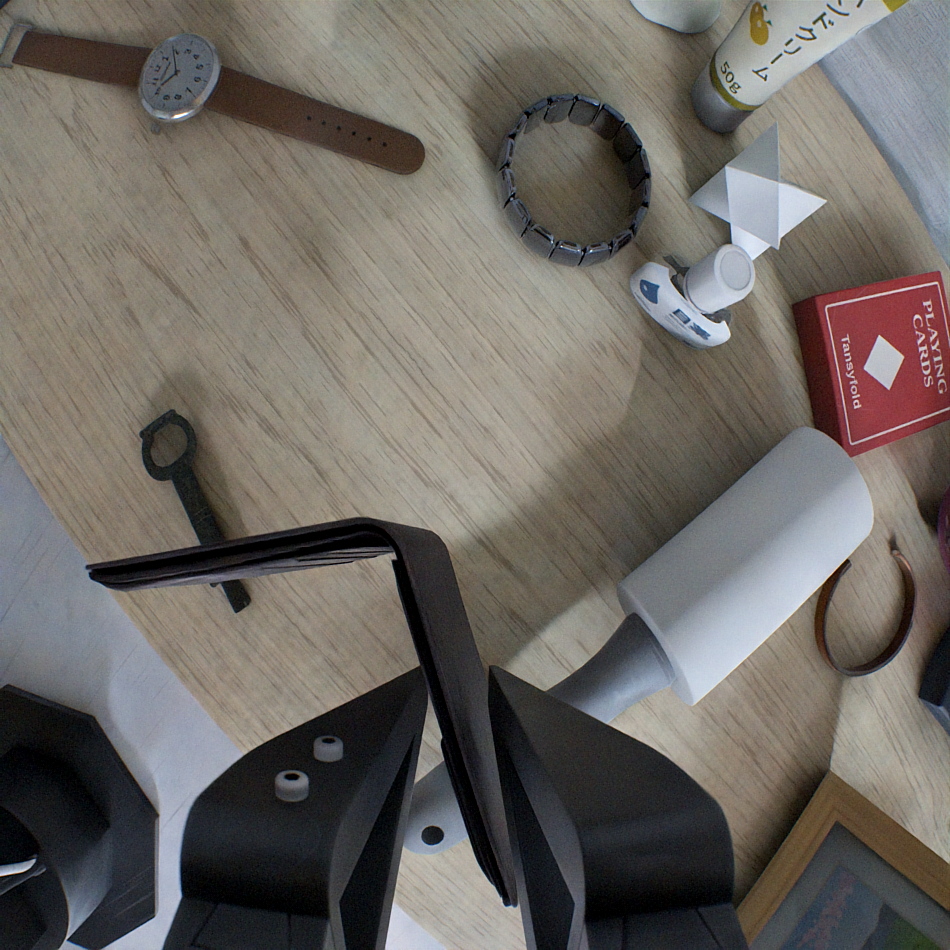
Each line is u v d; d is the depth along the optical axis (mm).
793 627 269
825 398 253
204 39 225
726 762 267
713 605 209
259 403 243
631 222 237
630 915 62
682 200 258
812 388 262
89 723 382
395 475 249
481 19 247
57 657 387
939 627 280
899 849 226
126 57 226
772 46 194
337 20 241
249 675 245
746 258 199
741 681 267
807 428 234
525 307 252
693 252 259
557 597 257
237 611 235
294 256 242
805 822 259
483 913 258
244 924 59
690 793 71
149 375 238
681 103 257
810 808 260
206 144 237
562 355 254
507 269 251
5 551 381
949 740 284
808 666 271
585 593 258
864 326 248
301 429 245
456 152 248
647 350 258
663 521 261
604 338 256
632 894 61
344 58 242
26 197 228
